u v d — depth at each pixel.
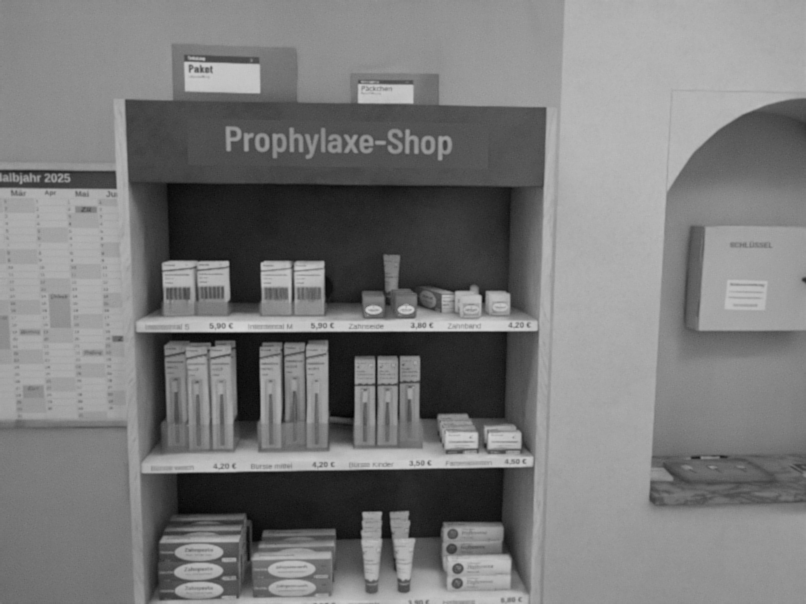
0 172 1.758
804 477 2.097
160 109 1.453
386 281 1.796
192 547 1.609
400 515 1.805
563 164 1.853
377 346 1.868
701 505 2.003
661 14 1.821
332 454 1.620
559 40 1.812
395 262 1.785
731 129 2.154
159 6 1.737
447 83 1.807
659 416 2.257
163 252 1.746
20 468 1.859
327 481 1.906
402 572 1.654
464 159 1.507
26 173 1.763
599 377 1.935
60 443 1.858
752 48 1.848
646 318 1.922
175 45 1.500
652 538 2.006
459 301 1.661
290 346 1.643
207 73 1.514
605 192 1.870
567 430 1.948
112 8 1.730
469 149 1.505
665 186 1.879
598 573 2.009
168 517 1.791
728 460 2.211
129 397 1.524
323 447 1.657
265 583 1.632
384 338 1.866
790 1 1.839
